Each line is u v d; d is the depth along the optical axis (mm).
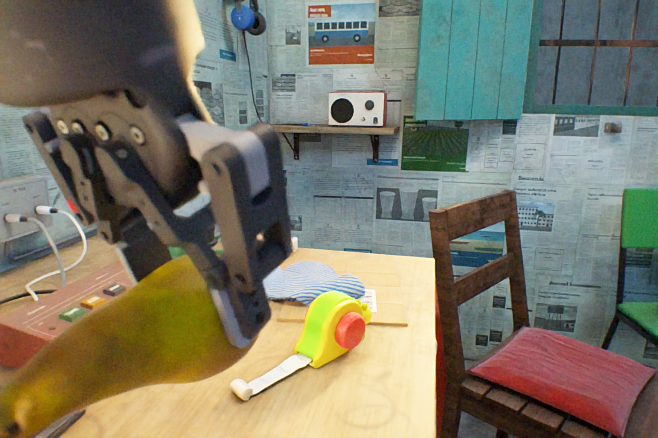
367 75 1806
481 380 1085
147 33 140
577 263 1791
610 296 1792
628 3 4065
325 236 1996
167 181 164
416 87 1525
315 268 763
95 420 402
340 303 499
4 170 746
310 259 815
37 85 134
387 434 391
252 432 392
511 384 1031
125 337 179
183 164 159
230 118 1564
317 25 1804
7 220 705
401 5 1722
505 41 1602
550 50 4294
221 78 1488
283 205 166
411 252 1926
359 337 506
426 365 495
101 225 219
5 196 707
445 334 1067
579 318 1837
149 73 144
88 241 923
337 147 1895
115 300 195
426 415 415
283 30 1837
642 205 1488
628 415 926
